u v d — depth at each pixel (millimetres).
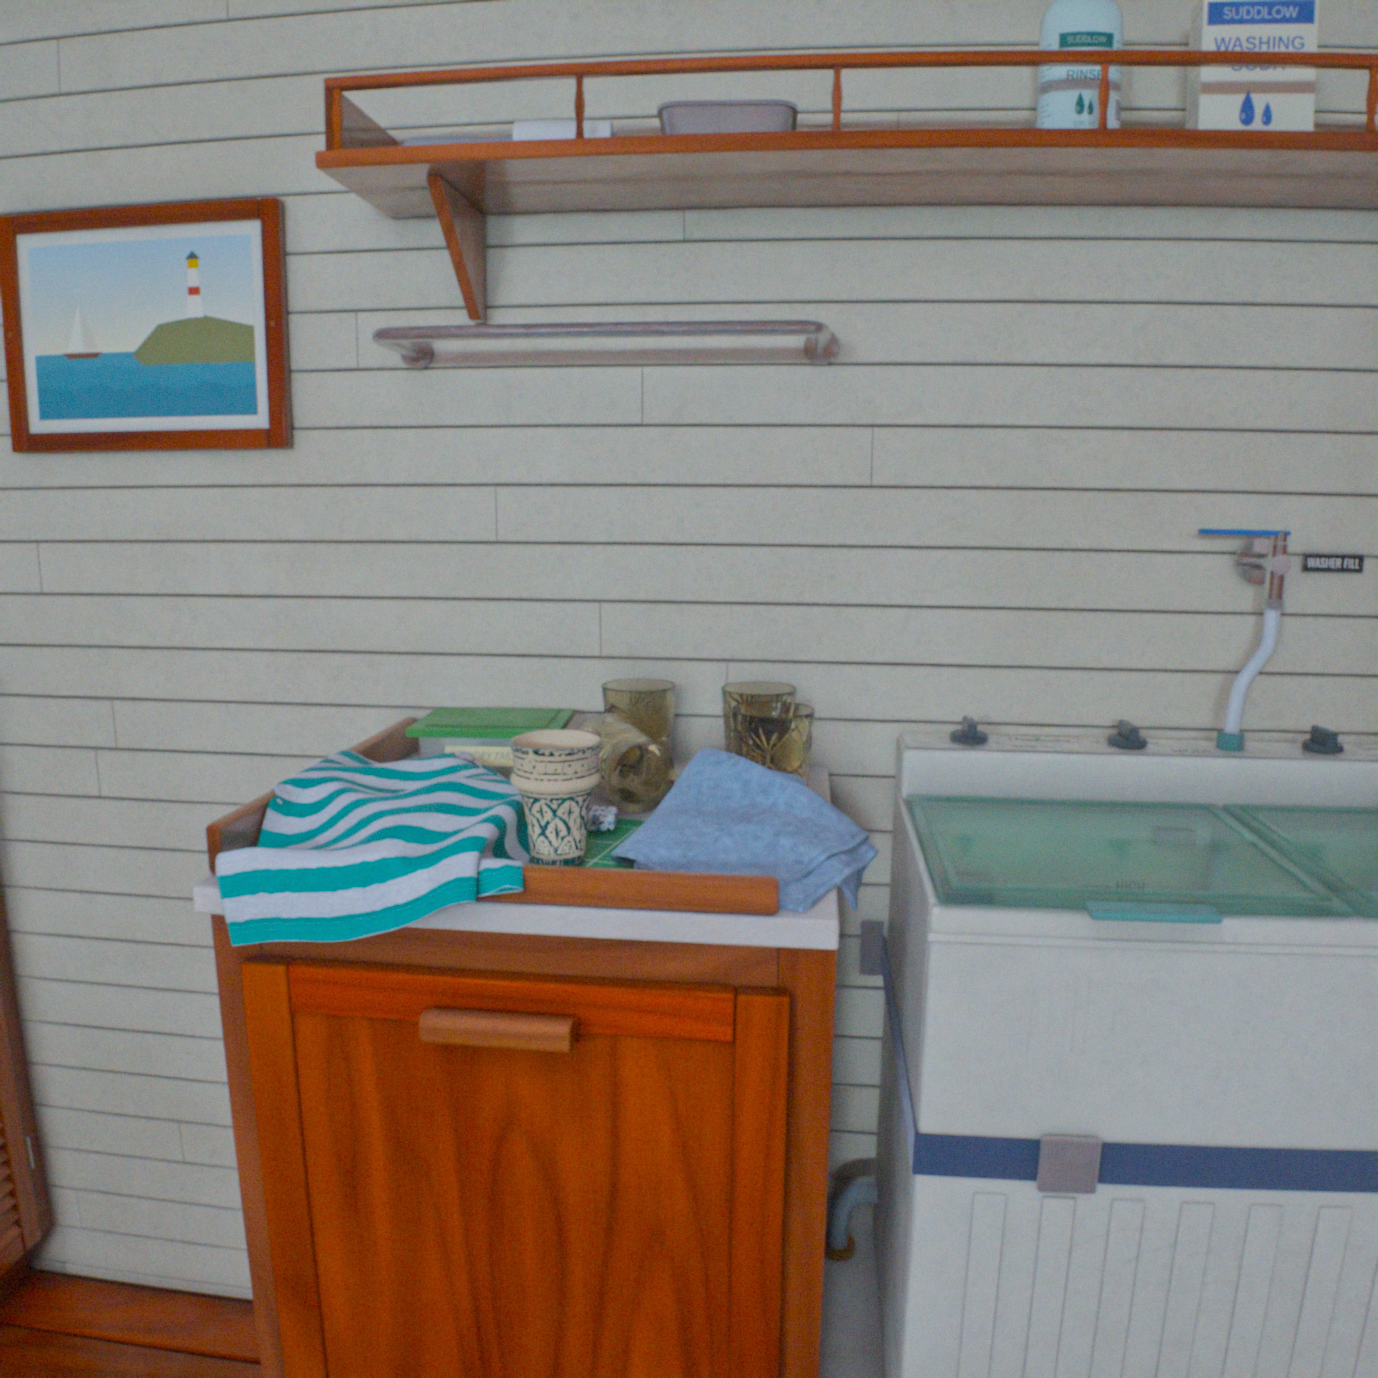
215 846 855
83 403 1269
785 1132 825
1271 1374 877
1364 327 1107
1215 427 1144
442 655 1288
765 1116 821
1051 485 1174
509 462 1235
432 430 1238
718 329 1046
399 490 1256
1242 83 978
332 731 1320
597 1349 885
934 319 1156
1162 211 1109
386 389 1236
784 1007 803
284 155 1199
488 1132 857
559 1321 883
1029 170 1003
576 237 1181
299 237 1215
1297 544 1155
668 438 1211
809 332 1040
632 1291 870
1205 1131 844
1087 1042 841
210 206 1201
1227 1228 857
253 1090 870
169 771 1355
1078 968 831
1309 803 1079
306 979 845
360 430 1248
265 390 1241
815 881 854
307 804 958
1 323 1273
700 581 1236
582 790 866
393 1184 876
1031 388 1158
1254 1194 849
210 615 1310
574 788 858
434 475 1248
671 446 1212
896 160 983
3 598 1339
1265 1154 838
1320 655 1173
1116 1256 870
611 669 1266
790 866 873
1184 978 823
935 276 1147
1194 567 1172
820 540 1213
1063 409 1158
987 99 1109
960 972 842
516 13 1144
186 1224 1484
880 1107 1250
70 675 1347
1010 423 1167
